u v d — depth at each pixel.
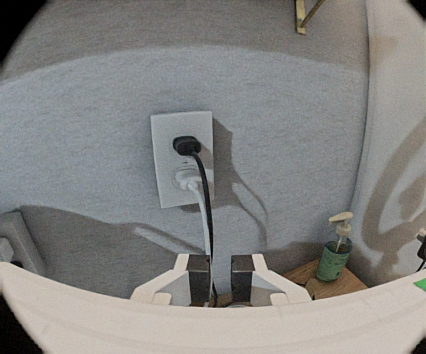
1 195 0.198
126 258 0.318
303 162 0.379
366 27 0.323
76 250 0.279
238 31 0.254
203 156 0.266
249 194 0.359
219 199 0.342
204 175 0.189
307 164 0.384
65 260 0.276
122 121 0.247
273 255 0.444
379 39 0.310
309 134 0.362
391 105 0.338
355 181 0.467
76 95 0.211
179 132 0.244
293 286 0.073
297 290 0.070
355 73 0.354
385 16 0.270
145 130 0.263
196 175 0.246
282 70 0.300
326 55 0.316
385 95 0.345
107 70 0.216
